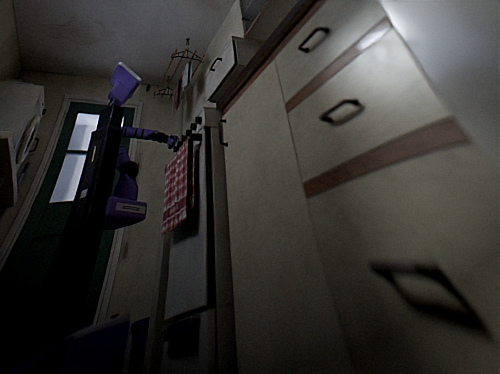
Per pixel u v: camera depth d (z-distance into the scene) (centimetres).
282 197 97.2
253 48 203.3
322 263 79.3
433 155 58.9
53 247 301.9
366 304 69.4
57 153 342.7
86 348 140.2
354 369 73.0
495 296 53.9
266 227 102.4
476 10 48.9
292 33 111.0
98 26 338.8
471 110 47.1
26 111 249.3
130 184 185.3
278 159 103.3
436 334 60.0
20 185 318.1
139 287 303.8
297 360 86.2
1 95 251.4
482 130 46.0
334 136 81.6
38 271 293.8
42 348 137.8
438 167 58.1
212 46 363.7
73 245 153.6
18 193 314.5
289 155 98.1
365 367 70.7
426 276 57.1
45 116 362.5
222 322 113.7
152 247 320.4
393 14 61.9
